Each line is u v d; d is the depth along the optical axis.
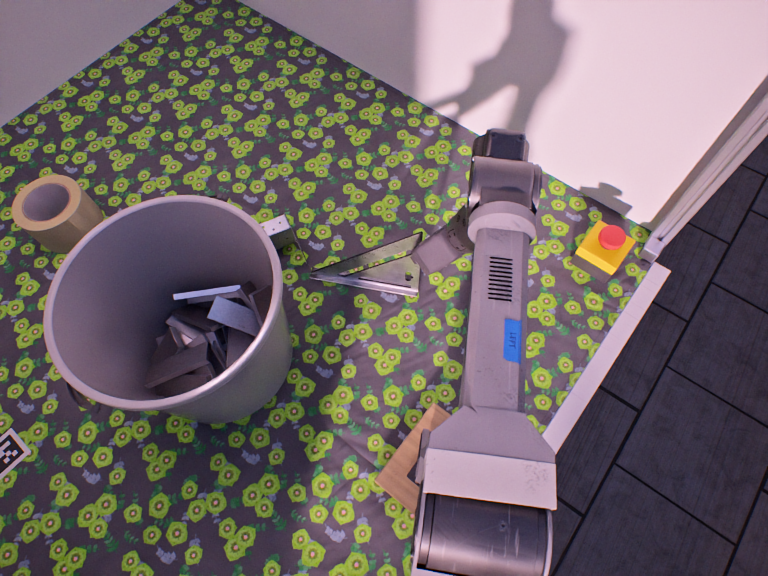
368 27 0.992
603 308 0.850
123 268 0.710
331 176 0.981
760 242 1.771
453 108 1.006
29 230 0.855
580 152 0.883
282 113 1.053
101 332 0.690
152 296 0.780
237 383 0.623
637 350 1.615
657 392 1.555
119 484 0.748
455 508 0.318
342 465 0.752
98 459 0.764
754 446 1.482
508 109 0.916
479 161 0.436
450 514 0.316
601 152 0.854
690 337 1.629
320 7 1.039
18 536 0.721
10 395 0.810
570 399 0.789
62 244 0.897
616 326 0.839
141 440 0.775
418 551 0.314
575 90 0.798
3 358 0.837
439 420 0.760
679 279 1.718
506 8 0.770
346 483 0.741
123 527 0.723
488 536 0.310
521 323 0.373
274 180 0.980
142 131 1.041
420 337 0.835
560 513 1.418
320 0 1.023
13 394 0.810
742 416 1.520
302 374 0.813
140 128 1.045
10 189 0.986
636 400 1.547
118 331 0.728
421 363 0.816
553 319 0.843
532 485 0.318
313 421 0.781
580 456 1.482
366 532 0.713
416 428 0.756
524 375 0.357
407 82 1.037
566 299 0.858
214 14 1.191
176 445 0.770
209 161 1.004
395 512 0.723
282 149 1.012
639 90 0.730
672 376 1.575
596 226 0.856
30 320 0.865
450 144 1.008
